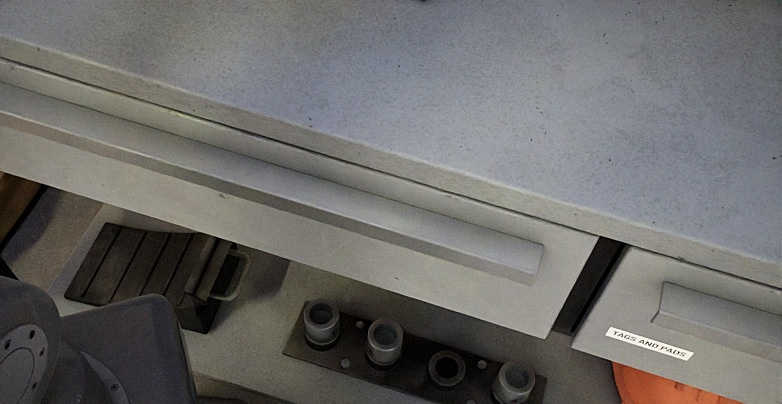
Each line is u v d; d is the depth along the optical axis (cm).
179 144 68.6
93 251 135.3
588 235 62.9
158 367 69.0
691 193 61.4
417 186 64.5
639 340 73.6
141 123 69.5
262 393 125.7
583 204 60.2
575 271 67.5
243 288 134.8
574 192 60.8
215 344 129.3
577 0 71.6
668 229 59.5
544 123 64.1
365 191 67.3
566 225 62.5
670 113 65.4
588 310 73.8
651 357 75.6
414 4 70.2
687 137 64.2
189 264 129.0
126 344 69.9
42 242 157.4
